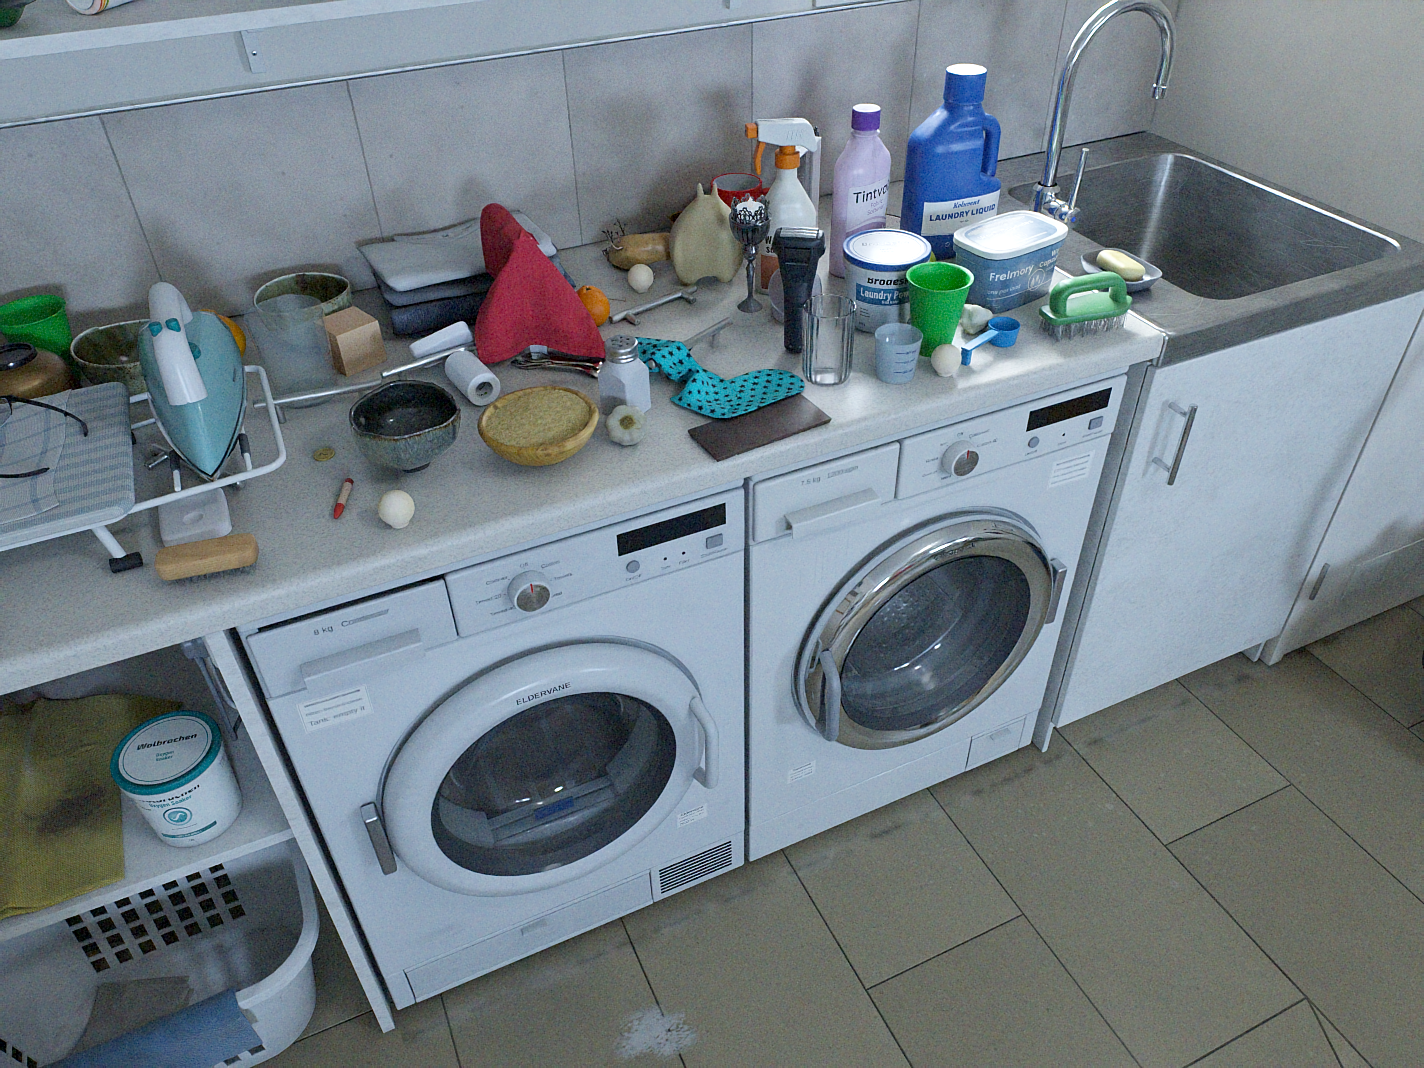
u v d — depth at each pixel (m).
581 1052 1.580
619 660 1.332
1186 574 1.813
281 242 1.488
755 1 1.591
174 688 1.497
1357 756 1.980
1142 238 2.056
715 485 1.230
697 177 1.704
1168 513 1.679
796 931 1.726
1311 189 1.782
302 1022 1.593
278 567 1.082
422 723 1.284
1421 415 1.850
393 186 1.510
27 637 1.008
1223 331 1.471
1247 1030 1.587
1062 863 1.815
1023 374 1.354
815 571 1.448
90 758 1.396
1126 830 1.864
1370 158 1.674
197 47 1.323
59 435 1.132
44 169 1.319
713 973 1.673
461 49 1.454
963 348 1.357
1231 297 1.941
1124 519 1.636
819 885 1.791
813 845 1.853
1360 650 2.193
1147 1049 1.567
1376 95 1.638
